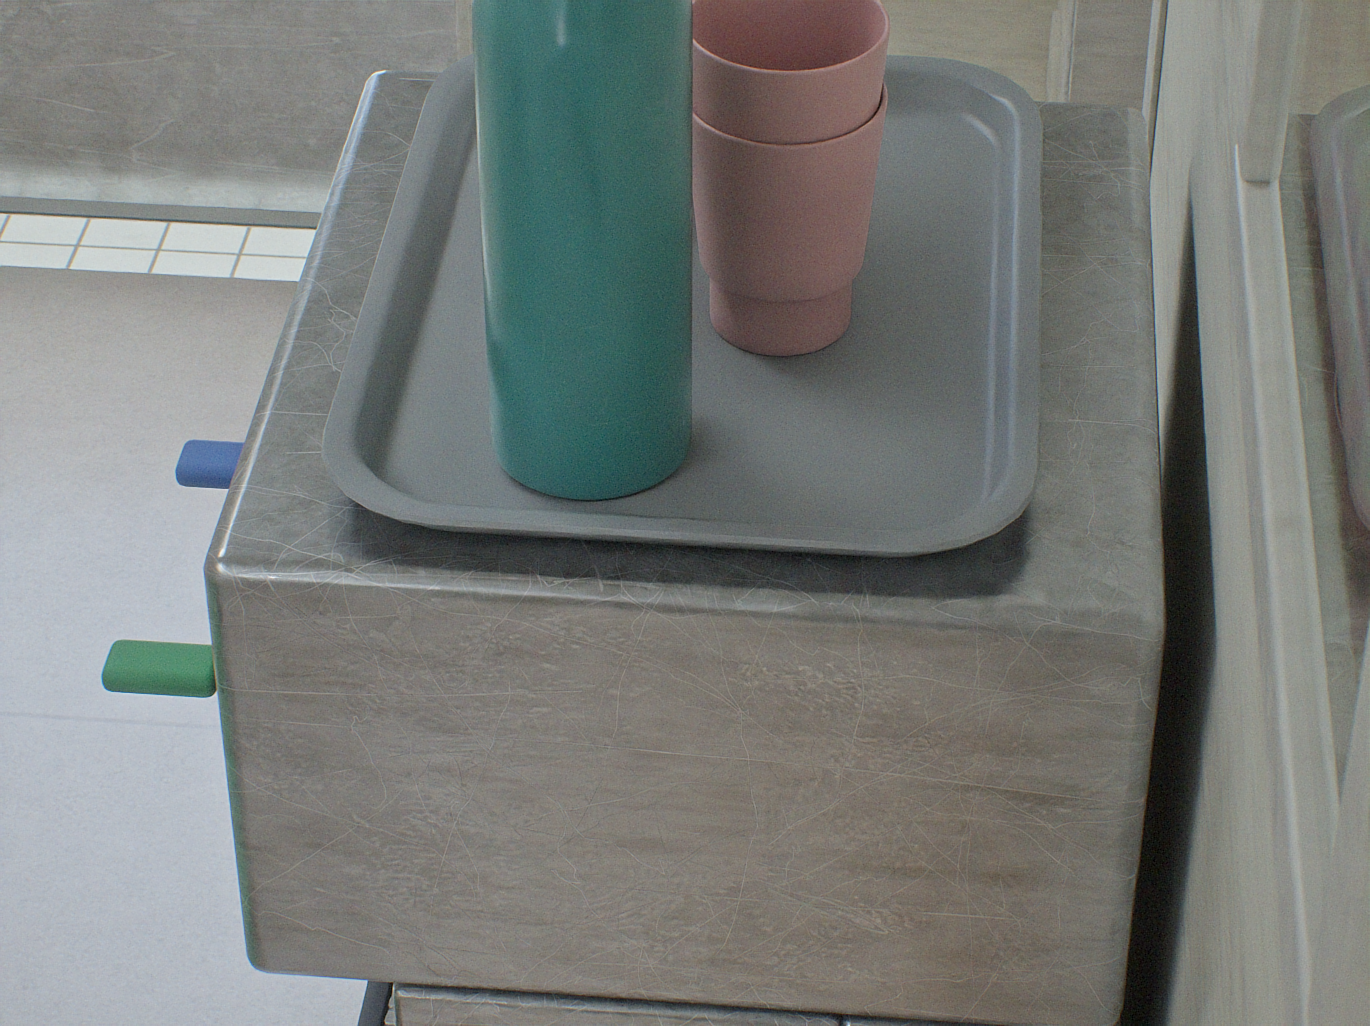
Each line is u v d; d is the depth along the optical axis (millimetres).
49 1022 2904
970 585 1155
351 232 1339
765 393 1241
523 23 1077
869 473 1201
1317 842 762
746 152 1196
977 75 1400
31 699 3253
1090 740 1174
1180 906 1264
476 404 1236
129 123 3866
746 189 1208
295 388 1252
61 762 3178
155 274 3863
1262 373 913
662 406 1174
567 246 1120
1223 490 1180
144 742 3201
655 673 1176
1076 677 1157
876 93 1205
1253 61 969
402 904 1258
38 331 3769
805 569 1162
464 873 1245
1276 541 853
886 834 1211
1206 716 1197
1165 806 1365
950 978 1253
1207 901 1153
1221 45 1298
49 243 3917
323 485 1203
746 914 1243
